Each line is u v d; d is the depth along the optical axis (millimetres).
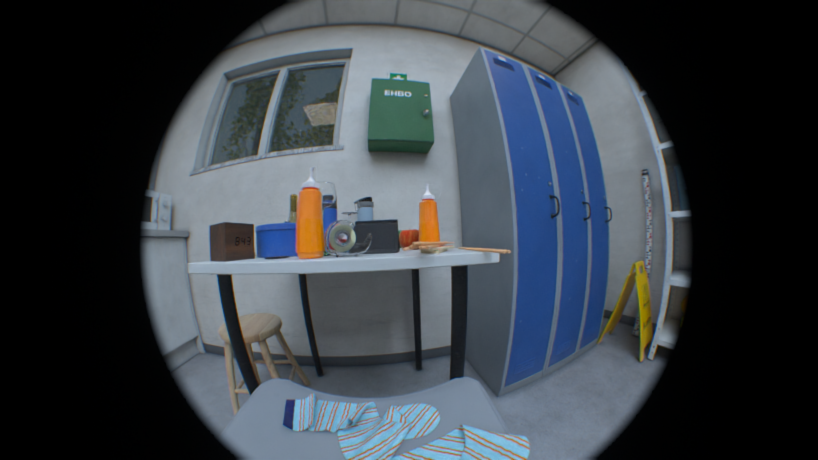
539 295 714
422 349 1115
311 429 206
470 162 962
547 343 744
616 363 643
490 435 182
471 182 976
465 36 1108
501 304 755
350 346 1025
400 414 260
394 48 1017
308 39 866
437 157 1105
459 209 1140
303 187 347
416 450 189
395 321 1077
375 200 1039
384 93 877
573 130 772
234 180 843
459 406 269
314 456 159
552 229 721
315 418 232
